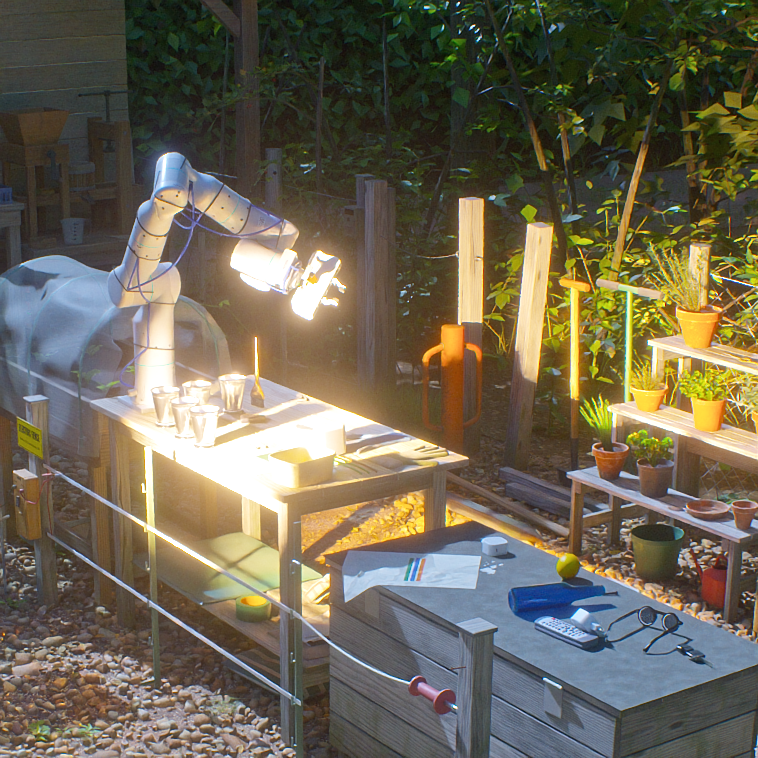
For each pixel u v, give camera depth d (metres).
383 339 7.769
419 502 6.650
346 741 4.445
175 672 5.174
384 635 4.197
